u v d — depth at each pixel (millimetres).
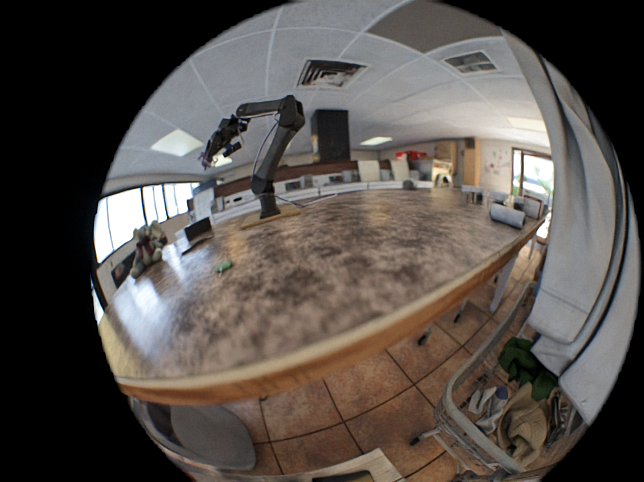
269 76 684
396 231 303
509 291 1392
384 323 131
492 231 305
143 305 112
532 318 154
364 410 693
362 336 122
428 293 151
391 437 545
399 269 189
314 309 139
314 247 259
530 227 363
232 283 178
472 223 353
